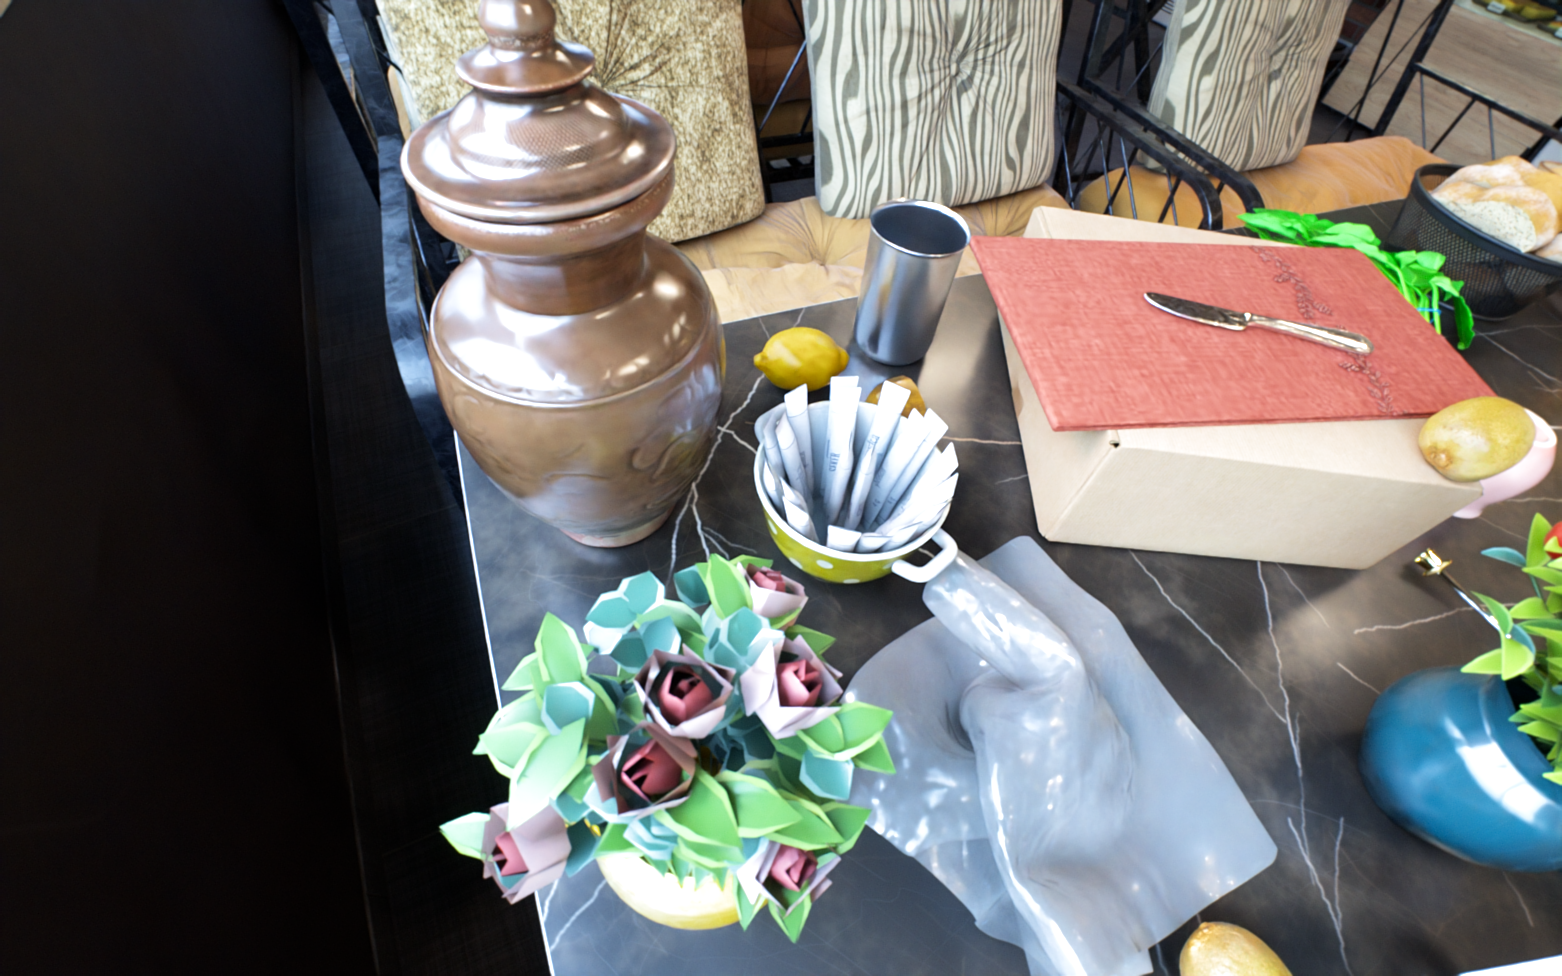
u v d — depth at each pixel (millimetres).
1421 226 679
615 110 237
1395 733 327
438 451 747
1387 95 2835
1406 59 2731
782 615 217
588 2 795
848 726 185
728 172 989
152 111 992
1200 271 455
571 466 295
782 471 386
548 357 270
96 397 642
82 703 496
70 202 699
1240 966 268
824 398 510
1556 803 274
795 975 289
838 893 311
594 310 276
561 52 218
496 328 274
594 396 276
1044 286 426
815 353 477
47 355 588
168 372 803
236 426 951
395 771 985
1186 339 409
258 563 879
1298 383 396
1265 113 1308
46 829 426
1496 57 2474
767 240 1071
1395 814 335
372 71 863
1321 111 3107
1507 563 473
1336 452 376
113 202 793
